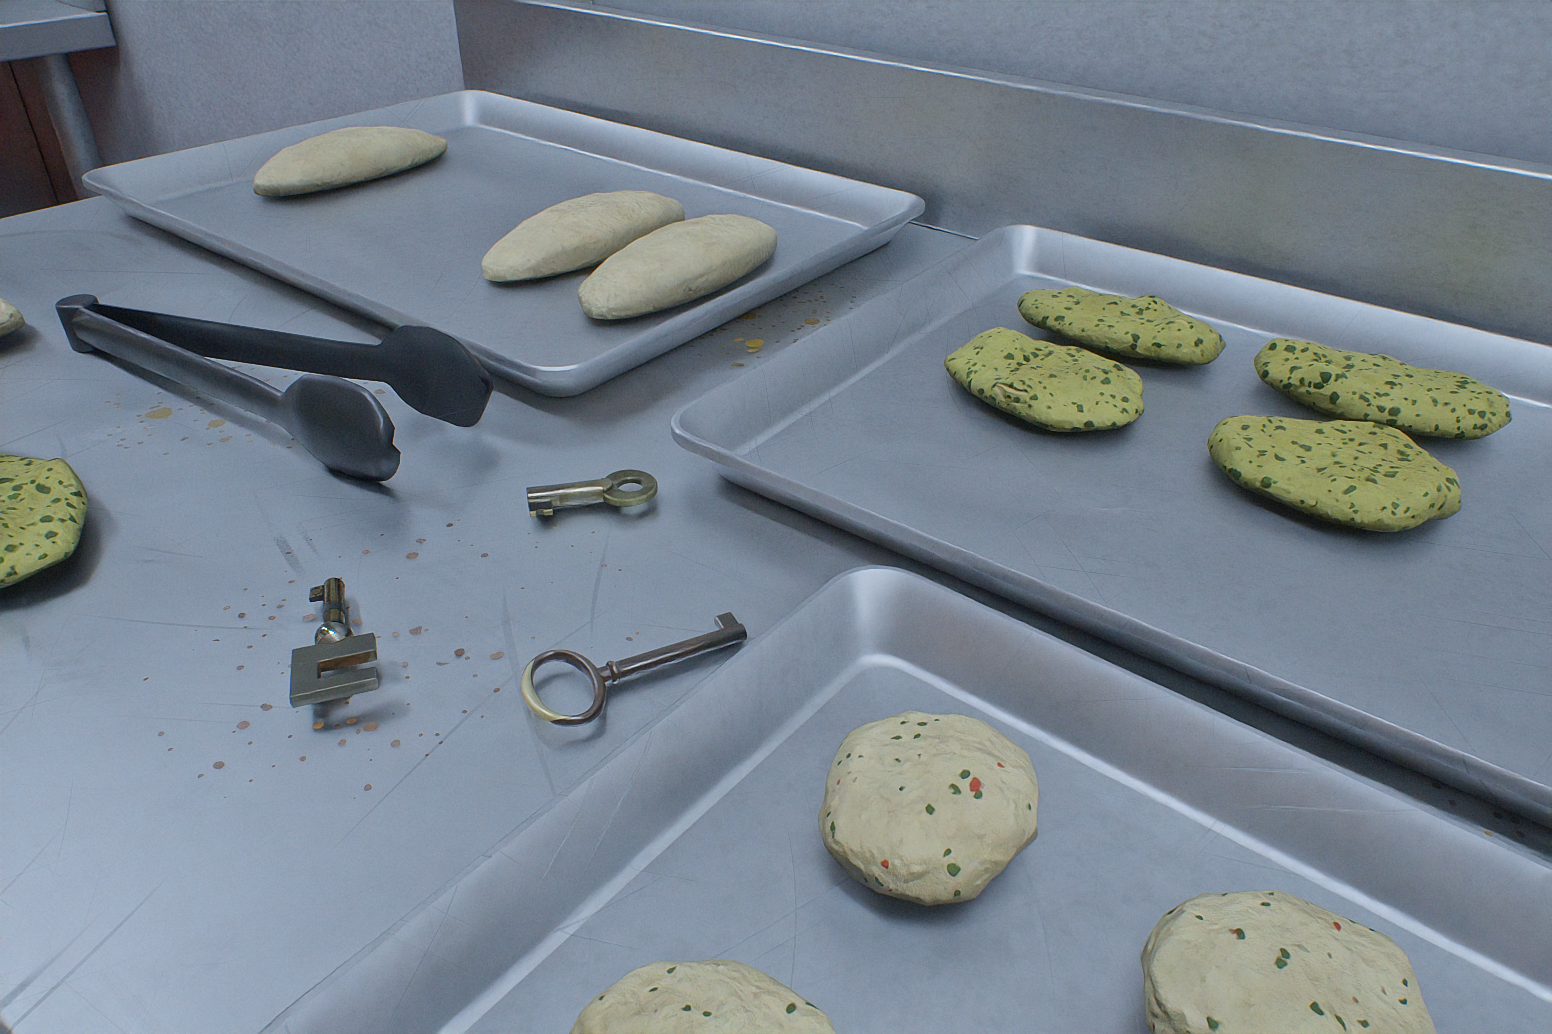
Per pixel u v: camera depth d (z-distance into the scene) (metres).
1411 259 0.559
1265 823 0.301
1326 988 0.232
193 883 0.287
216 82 1.254
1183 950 0.240
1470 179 0.529
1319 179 0.570
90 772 0.318
